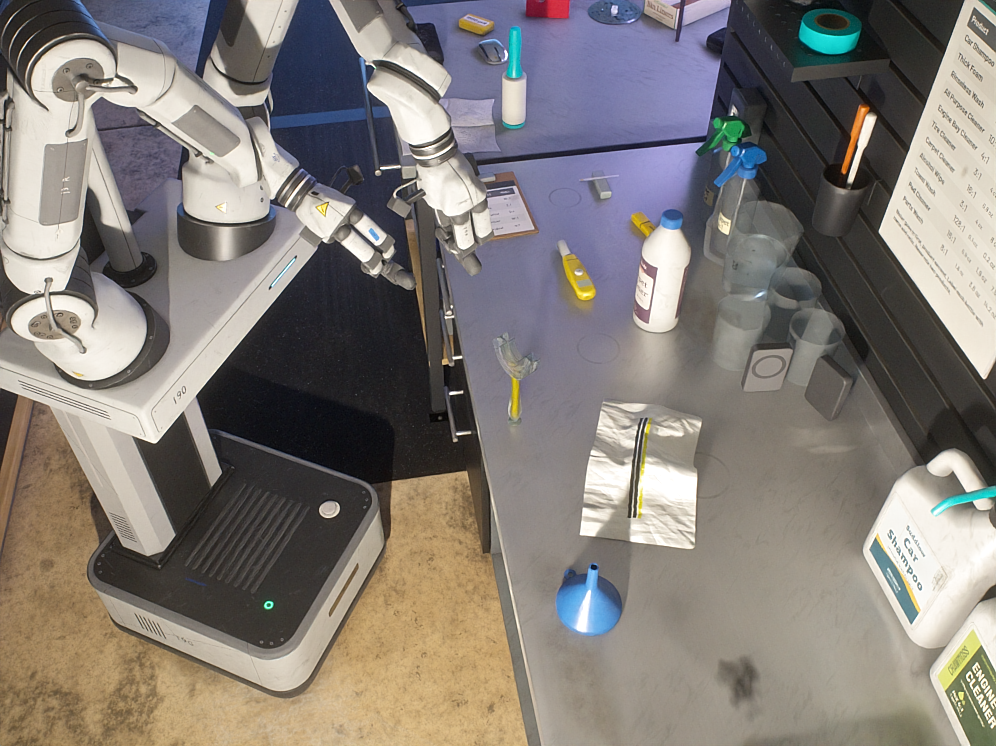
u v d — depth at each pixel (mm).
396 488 2566
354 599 2235
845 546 1374
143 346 1441
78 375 1407
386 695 2168
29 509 2537
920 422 1413
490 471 1477
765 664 1253
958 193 1236
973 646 1120
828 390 1504
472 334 1685
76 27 979
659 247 1557
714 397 1575
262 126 1323
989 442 1250
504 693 2168
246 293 1576
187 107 1155
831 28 1401
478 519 2303
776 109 1755
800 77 1358
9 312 1259
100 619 2311
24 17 975
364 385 2820
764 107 1791
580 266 1774
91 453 1846
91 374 1403
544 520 1413
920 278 1346
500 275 1792
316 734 2109
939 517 1173
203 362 1508
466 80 2316
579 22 2509
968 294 1241
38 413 2769
